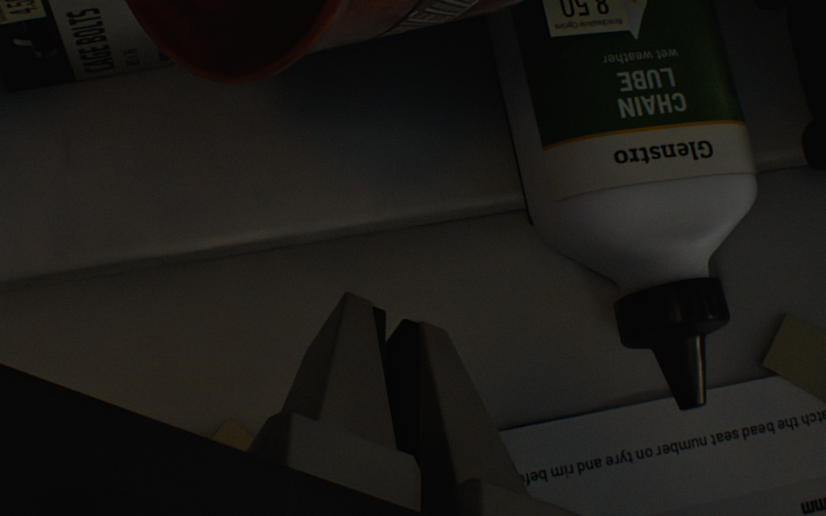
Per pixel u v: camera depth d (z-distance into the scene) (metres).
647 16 0.444
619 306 0.438
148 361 0.488
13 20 0.422
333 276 0.501
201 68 0.279
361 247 0.503
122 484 0.122
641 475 0.497
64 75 0.473
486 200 0.491
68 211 0.474
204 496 0.125
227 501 0.126
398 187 0.487
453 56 0.498
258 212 0.481
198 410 0.487
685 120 0.439
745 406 0.505
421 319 0.501
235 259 0.498
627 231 0.431
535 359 0.503
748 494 0.500
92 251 0.472
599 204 0.429
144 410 0.485
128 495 0.119
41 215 0.473
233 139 0.484
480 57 0.499
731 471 0.501
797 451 0.504
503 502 0.157
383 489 0.150
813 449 0.505
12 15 0.419
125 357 0.488
